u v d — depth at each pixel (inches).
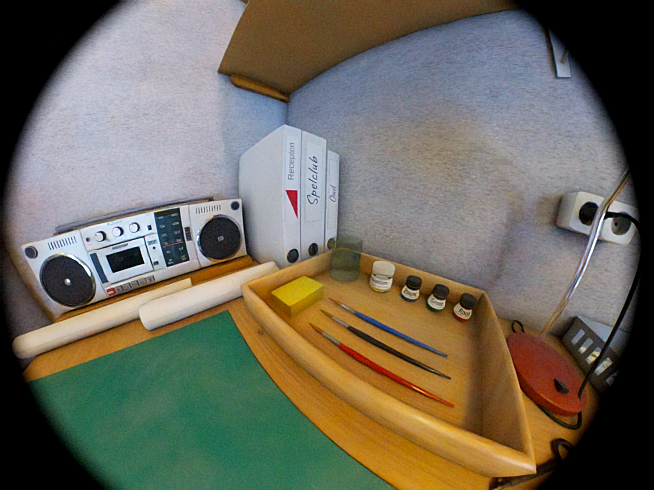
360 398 3.46
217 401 3.49
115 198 6.44
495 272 6.94
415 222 11.39
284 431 2.96
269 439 2.60
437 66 4.56
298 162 10.77
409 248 12.35
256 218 14.81
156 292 7.17
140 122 5.67
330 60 9.10
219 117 11.81
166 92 5.98
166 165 9.78
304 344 5.18
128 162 6.43
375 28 4.26
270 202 12.11
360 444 2.53
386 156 11.33
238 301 10.35
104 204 5.63
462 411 2.45
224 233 13.70
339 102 12.04
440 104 6.21
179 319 7.05
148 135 6.93
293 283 10.94
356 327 8.26
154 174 9.09
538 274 4.16
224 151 14.30
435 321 7.84
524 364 2.40
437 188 9.21
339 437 2.86
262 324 7.91
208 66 7.22
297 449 2.38
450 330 6.80
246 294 8.41
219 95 10.29
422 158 9.22
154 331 5.63
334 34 5.50
